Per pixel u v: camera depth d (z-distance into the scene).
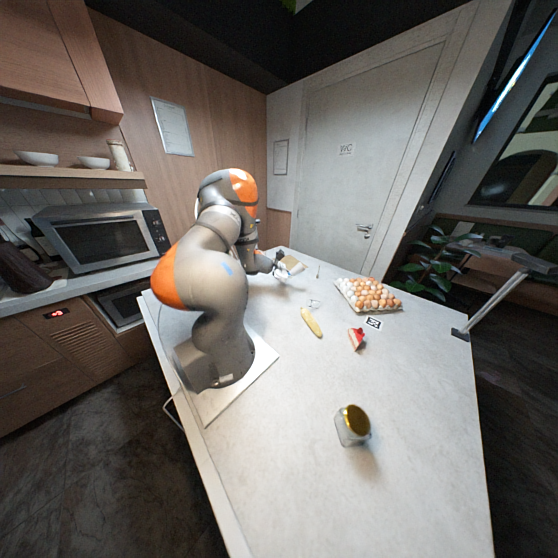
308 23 1.205
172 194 1.424
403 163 1.108
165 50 1.084
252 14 1.088
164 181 1.350
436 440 0.445
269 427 0.457
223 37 1.033
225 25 1.018
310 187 1.672
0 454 0.861
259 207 2.146
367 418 0.406
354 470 0.393
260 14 1.117
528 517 0.749
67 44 0.697
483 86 1.152
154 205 1.366
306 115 1.448
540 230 2.009
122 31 0.946
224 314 0.408
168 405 1.072
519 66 1.172
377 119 1.128
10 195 0.907
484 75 0.983
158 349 0.656
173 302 0.365
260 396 0.522
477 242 2.056
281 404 0.505
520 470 0.877
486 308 0.666
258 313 0.850
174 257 0.373
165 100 1.168
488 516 0.344
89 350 0.963
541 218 1.993
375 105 1.110
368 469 0.395
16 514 0.712
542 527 0.728
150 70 1.073
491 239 1.985
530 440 0.982
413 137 1.031
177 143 1.309
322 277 1.200
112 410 1.039
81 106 0.872
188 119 1.302
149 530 0.690
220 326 0.432
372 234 1.414
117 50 0.959
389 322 0.825
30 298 0.733
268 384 0.554
